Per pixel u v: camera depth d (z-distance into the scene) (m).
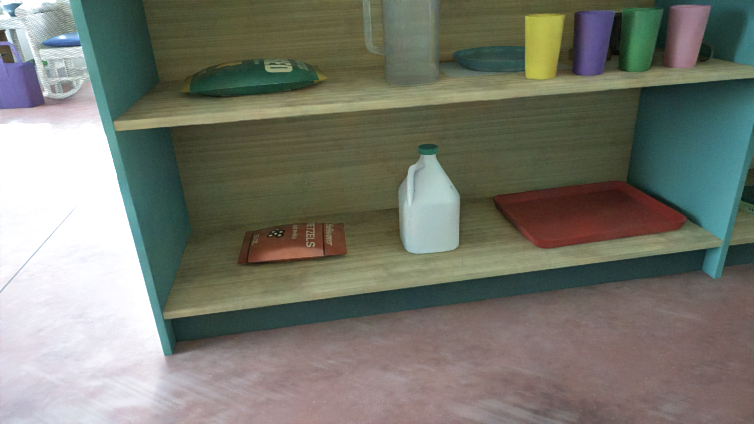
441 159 1.522
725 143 1.254
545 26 1.070
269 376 1.083
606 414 0.953
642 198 1.504
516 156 1.558
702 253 1.355
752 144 1.192
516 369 1.069
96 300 1.372
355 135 1.451
